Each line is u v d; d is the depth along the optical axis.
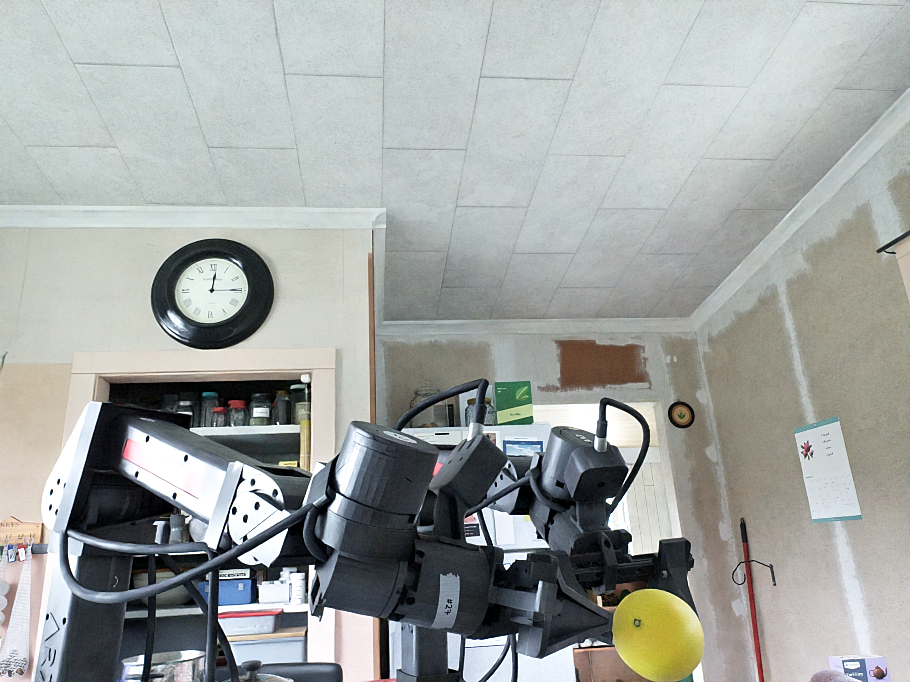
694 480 3.535
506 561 2.642
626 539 0.598
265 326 2.500
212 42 1.882
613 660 5.281
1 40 1.833
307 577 2.982
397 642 2.509
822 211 2.729
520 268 3.150
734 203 2.768
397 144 2.314
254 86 2.037
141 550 0.491
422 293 3.317
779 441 3.040
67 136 2.181
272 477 0.455
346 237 2.650
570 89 2.129
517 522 2.694
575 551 0.594
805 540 2.867
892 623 2.392
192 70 1.967
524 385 3.026
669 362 3.733
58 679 0.552
